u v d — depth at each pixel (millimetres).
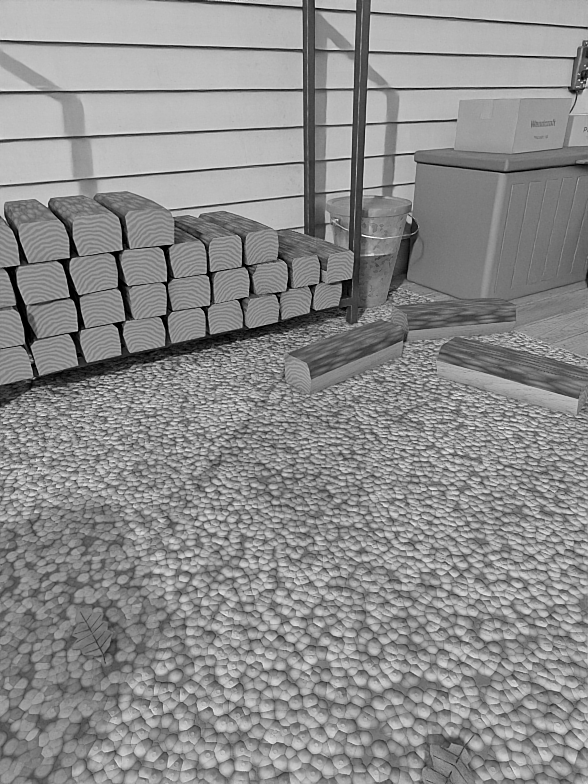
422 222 2168
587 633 791
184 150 1726
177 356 1681
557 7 2260
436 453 1198
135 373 1580
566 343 1715
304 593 864
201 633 802
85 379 1551
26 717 697
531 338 1757
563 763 638
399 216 1867
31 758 653
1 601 861
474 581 880
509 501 1052
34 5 1393
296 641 788
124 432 1297
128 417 1359
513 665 749
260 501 1065
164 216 1352
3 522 1024
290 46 1758
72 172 1586
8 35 1385
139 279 1388
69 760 650
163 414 1369
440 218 2080
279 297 1639
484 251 1942
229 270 1511
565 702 702
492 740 662
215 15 1617
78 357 1448
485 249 1936
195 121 1704
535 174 1871
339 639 789
